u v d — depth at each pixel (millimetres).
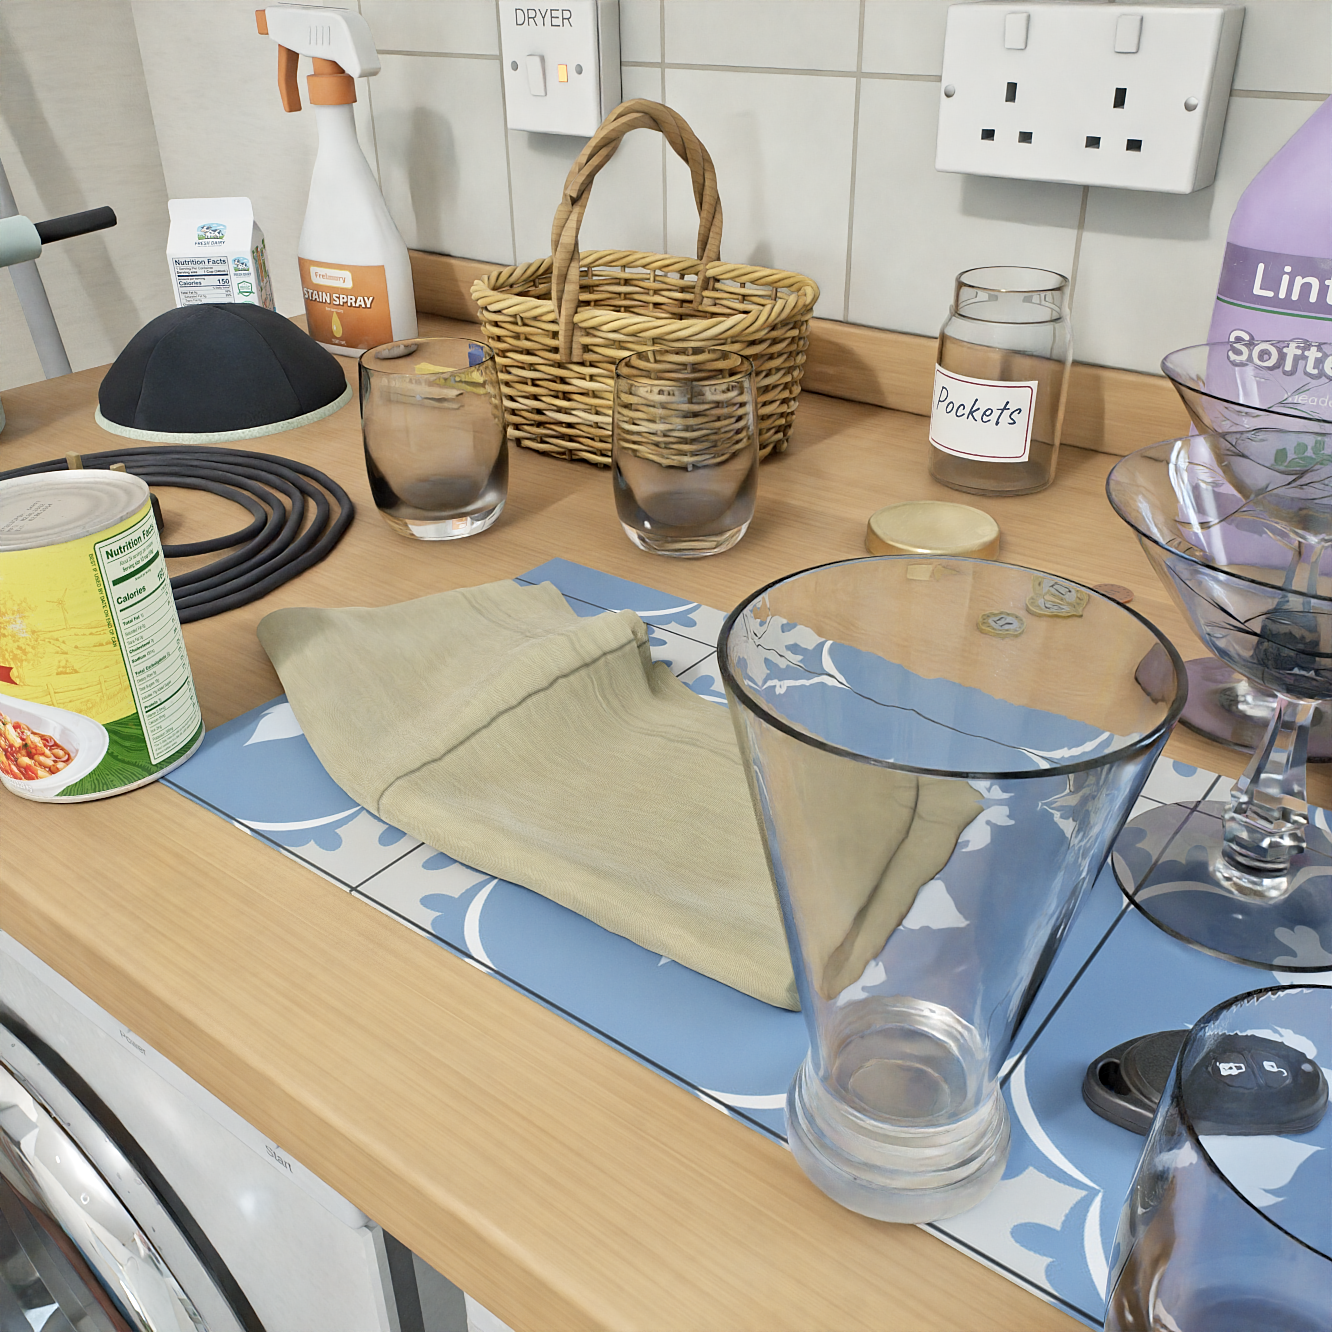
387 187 1081
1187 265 715
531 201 990
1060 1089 350
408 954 402
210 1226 637
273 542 683
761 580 634
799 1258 307
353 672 520
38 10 1146
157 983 393
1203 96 641
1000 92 700
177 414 819
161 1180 690
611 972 392
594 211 956
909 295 826
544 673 484
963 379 697
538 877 408
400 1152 336
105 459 780
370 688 512
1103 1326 290
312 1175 512
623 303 851
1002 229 772
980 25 693
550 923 412
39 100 1169
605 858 419
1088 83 671
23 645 443
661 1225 316
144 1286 633
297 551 661
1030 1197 320
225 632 593
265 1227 586
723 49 838
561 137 948
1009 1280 301
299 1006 383
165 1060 567
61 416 874
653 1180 327
